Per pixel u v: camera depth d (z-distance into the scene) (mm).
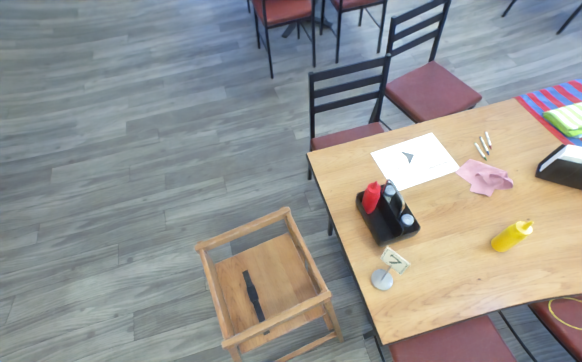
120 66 2927
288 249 1373
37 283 1906
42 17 3363
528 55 2639
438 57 2714
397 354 1181
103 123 2561
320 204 2056
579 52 2591
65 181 2283
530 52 2654
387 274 1047
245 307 1261
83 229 2072
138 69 2888
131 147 2411
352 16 3100
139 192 2195
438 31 1859
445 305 995
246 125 2458
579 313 1231
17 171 2355
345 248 1109
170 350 1667
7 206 2201
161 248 1968
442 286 1025
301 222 1997
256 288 1296
